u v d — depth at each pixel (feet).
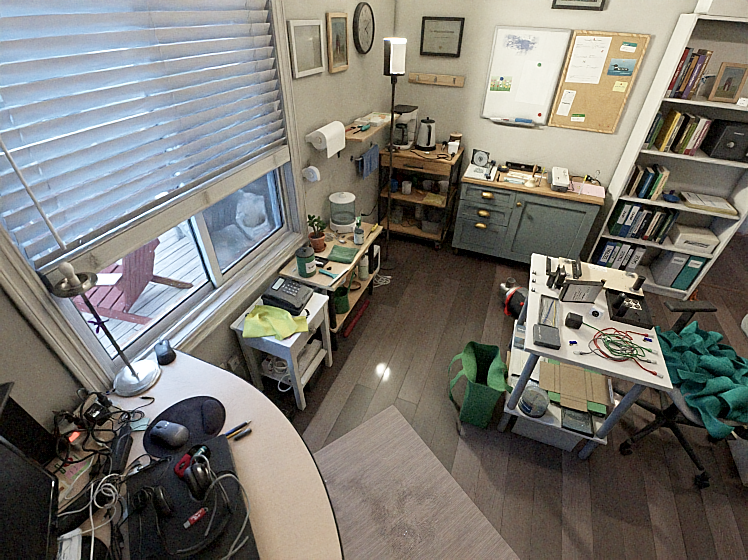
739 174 7.624
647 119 7.190
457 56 8.483
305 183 6.633
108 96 3.137
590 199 7.891
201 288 5.204
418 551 4.621
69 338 3.257
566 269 5.844
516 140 9.131
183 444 3.274
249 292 5.751
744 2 5.548
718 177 7.815
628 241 8.541
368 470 5.465
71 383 3.406
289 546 2.674
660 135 7.439
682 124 7.096
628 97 7.709
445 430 6.019
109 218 3.467
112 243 3.445
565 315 5.030
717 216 8.202
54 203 2.946
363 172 8.460
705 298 8.896
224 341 5.522
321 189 7.267
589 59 7.564
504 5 7.622
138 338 4.385
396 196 9.889
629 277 5.683
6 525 2.069
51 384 3.226
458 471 5.473
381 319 8.161
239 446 3.299
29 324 2.944
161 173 3.839
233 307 5.458
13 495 2.225
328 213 7.834
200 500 2.773
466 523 4.890
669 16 6.696
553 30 7.506
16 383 2.944
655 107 6.884
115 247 3.484
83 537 2.635
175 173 4.278
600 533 4.782
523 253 9.321
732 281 9.499
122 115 3.323
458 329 7.937
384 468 5.492
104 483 2.850
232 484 2.878
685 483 5.297
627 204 8.159
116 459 3.069
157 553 2.478
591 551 4.614
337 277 6.252
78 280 3.034
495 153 9.520
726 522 4.845
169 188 4.025
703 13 5.945
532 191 8.263
